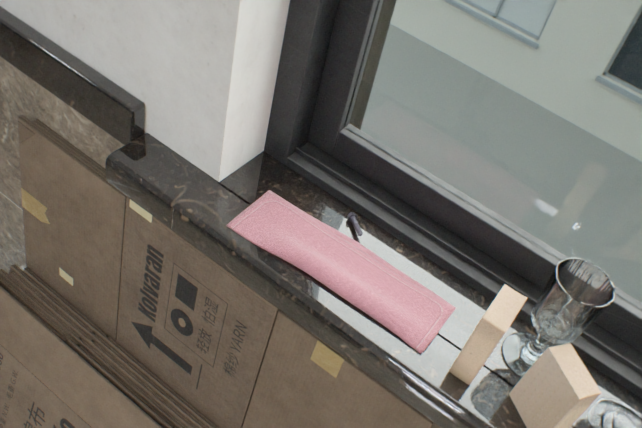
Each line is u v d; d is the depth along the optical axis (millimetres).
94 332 1352
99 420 1298
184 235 974
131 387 1282
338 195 1023
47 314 1353
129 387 1283
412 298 916
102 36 992
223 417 1237
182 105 963
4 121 1275
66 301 1383
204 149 985
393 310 882
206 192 984
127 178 988
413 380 837
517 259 945
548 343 913
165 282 1145
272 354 1062
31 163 1225
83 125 1112
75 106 1077
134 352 1321
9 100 1221
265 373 1097
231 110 922
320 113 1025
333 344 893
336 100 993
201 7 842
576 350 903
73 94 1063
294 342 1017
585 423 835
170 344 1227
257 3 832
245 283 944
